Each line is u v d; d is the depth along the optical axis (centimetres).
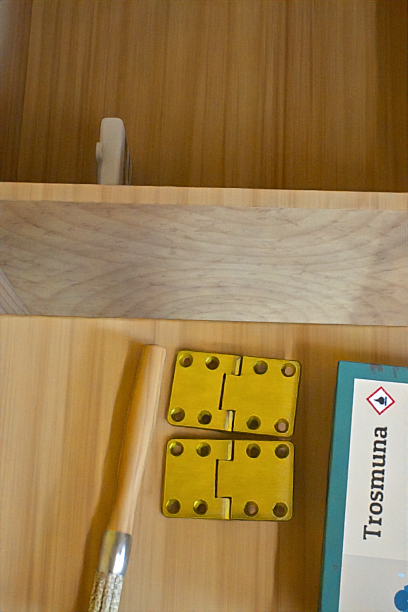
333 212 68.1
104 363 54.7
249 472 52.1
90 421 53.9
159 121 102.1
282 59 103.7
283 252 75.7
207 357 54.1
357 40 104.1
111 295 87.3
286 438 53.5
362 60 103.5
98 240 74.7
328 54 103.8
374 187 100.0
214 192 67.9
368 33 104.3
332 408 53.4
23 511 52.8
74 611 51.5
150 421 52.7
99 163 90.6
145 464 52.6
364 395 51.1
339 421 50.8
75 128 102.1
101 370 54.6
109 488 53.0
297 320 92.4
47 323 55.4
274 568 51.8
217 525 52.4
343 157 100.8
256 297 86.4
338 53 103.8
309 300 86.7
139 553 52.1
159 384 53.5
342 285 82.6
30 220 71.4
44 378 54.6
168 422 53.6
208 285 83.8
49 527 52.5
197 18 105.0
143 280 83.1
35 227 72.7
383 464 50.2
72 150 101.5
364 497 49.8
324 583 48.8
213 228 71.6
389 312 89.1
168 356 54.8
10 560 52.1
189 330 55.1
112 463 53.3
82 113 102.5
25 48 103.3
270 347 54.8
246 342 54.9
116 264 79.6
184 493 52.4
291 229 71.3
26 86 103.3
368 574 48.9
